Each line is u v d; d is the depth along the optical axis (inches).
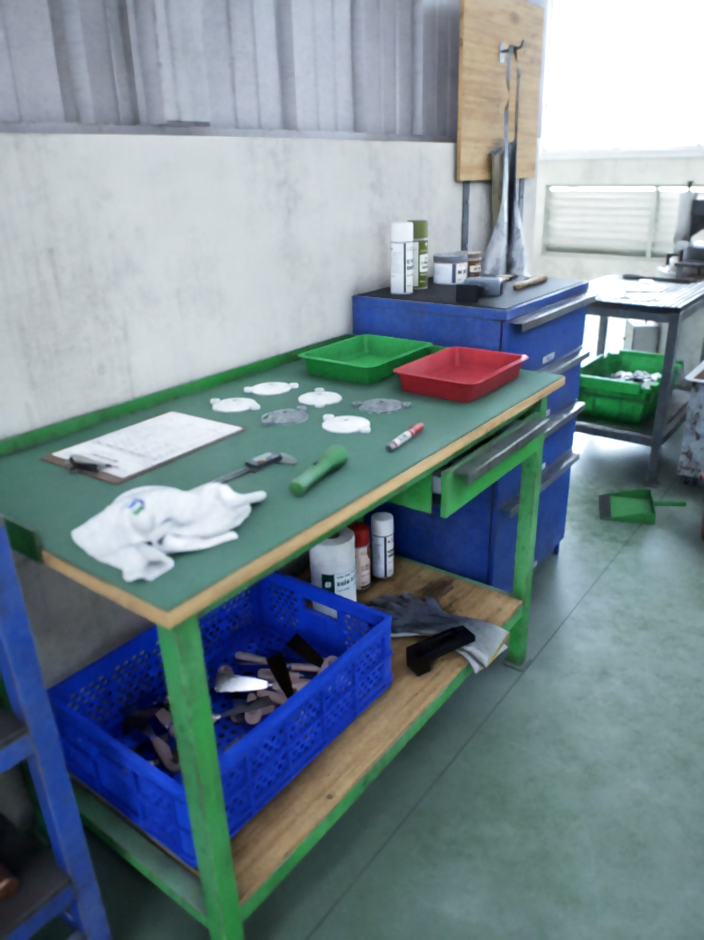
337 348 75.03
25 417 53.63
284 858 48.98
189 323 64.38
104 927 47.93
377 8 84.90
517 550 75.53
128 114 61.48
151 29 58.82
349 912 54.26
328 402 62.01
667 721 72.17
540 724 72.40
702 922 52.51
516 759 68.17
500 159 99.76
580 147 317.62
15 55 53.35
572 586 96.11
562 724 72.30
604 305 119.95
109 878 57.34
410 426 56.17
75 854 44.46
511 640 80.02
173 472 48.71
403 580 81.56
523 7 98.21
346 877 57.05
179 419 58.82
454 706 75.23
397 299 79.26
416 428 53.96
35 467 50.21
